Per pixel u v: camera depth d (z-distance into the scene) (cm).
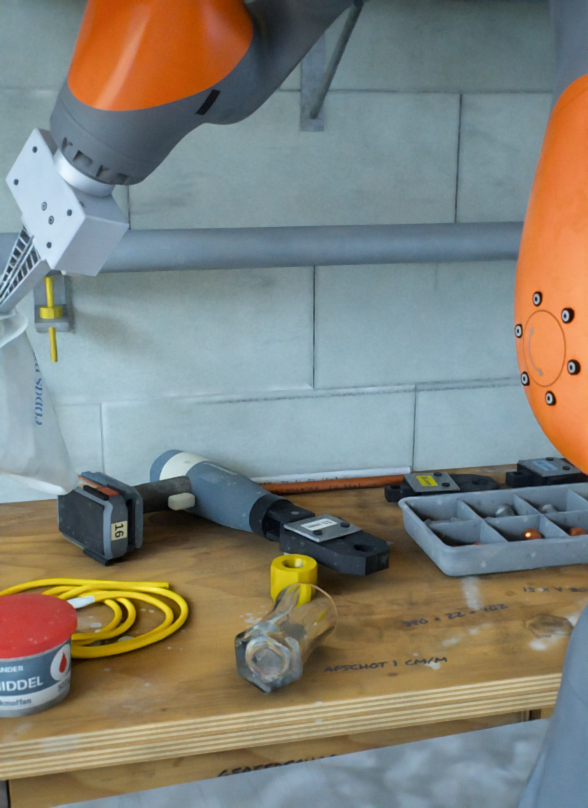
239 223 136.5
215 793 74.1
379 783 75.3
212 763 92.3
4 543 125.9
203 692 93.4
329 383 145.6
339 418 147.4
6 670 87.7
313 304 142.0
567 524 126.5
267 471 147.2
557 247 48.4
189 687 94.2
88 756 88.0
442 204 142.1
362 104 135.9
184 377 140.6
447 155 140.4
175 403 141.3
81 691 93.5
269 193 136.3
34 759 86.9
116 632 102.6
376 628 105.1
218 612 108.4
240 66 84.1
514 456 155.6
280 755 93.7
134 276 135.3
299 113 134.3
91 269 94.2
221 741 90.5
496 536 119.5
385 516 134.6
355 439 148.9
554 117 53.6
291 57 86.4
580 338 46.5
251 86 87.6
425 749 79.3
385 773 76.4
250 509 124.1
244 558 121.7
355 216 139.8
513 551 116.7
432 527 122.4
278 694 93.1
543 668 97.6
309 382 144.9
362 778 75.8
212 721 89.8
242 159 134.3
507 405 152.9
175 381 140.5
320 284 141.4
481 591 113.4
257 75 87.4
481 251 132.7
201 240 124.4
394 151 138.6
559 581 115.9
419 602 110.8
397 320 145.3
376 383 147.2
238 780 75.6
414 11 134.0
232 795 73.9
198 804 72.9
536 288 49.3
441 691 94.3
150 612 108.4
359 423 148.4
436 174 140.8
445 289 145.7
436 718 95.0
